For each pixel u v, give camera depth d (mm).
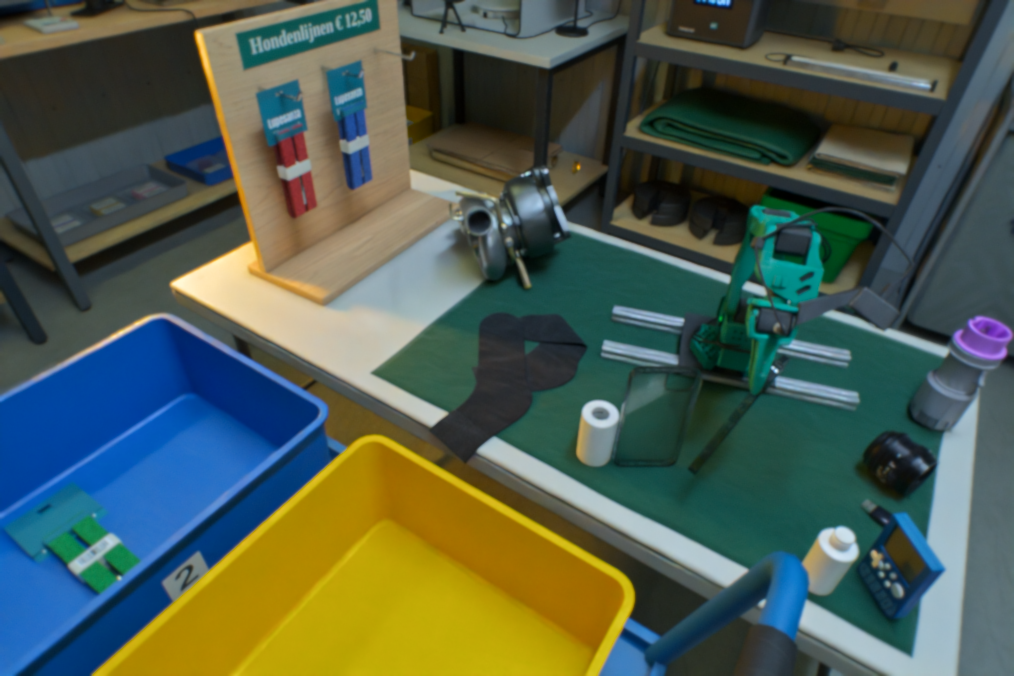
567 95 2928
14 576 683
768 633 387
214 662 584
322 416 697
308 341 951
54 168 2516
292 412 756
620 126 2263
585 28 2295
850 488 765
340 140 1041
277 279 1048
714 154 2161
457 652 634
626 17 2514
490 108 3214
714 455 799
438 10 2495
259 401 793
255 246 1028
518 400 861
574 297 1061
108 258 2435
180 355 862
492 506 612
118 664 488
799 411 865
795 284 633
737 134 2104
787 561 437
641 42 2068
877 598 647
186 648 546
